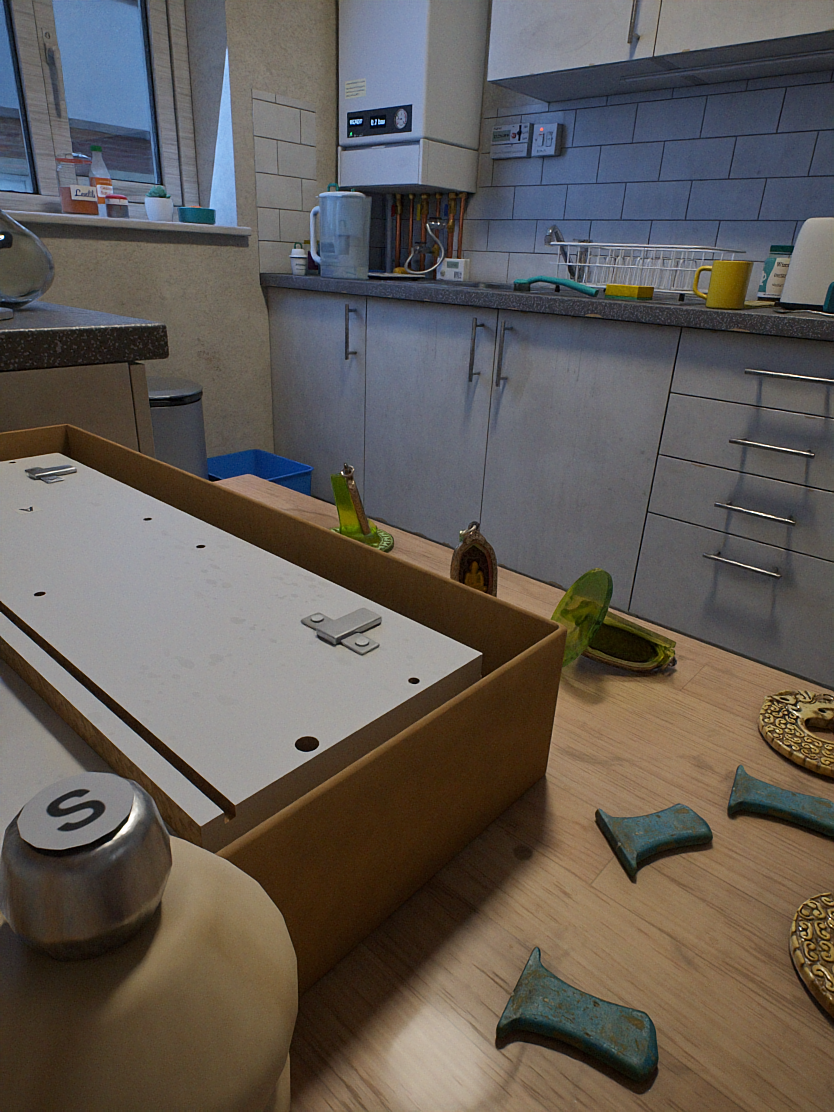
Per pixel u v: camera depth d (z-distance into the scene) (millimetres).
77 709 272
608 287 1705
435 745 256
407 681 300
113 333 707
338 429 2387
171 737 259
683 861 302
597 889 286
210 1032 92
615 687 424
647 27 1657
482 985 246
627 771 354
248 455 2567
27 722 287
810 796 333
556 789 340
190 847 110
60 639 319
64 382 686
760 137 1829
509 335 1833
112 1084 84
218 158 2253
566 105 2143
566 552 1899
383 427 2239
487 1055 225
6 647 318
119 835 88
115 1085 84
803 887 292
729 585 1621
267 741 259
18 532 433
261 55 2172
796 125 1770
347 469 583
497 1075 219
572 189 2203
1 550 407
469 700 265
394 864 260
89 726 268
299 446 2557
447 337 1970
